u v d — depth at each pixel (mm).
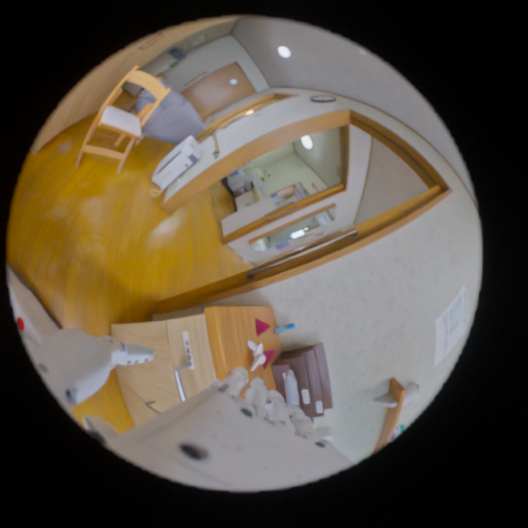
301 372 253
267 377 232
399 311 233
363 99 446
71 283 360
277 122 844
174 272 1144
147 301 807
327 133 1532
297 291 424
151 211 1109
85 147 364
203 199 2153
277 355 324
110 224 700
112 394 259
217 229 2216
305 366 279
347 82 399
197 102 1945
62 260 329
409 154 299
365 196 1550
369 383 192
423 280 201
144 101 663
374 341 248
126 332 355
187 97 1751
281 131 790
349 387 223
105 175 676
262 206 2097
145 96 641
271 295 460
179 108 769
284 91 1248
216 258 1869
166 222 1255
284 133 806
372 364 220
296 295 421
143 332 296
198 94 1756
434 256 182
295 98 959
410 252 255
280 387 234
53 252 273
